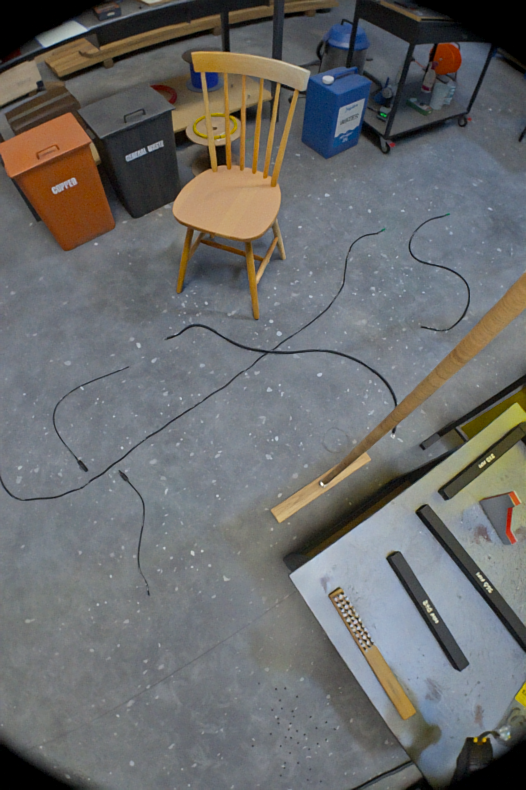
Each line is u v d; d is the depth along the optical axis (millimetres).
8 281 1912
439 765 555
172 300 1865
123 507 1495
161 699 1242
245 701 1246
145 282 1905
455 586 676
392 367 1739
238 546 1447
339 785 1130
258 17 3019
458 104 2400
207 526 1473
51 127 1589
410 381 1714
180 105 2225
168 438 1603
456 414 1656
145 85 1713
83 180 1689
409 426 1634
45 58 2925
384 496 1368
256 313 1790
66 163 1567
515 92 2802
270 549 1444
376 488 1534
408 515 726
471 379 1722
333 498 1518
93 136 1632
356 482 1542
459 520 722
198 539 1455
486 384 1713
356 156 2301
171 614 1353
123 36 1566
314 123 2153
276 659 1300
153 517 1483
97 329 1800
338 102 1938
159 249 1987
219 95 2270
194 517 1485
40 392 1676
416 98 2339
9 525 1457
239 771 1152
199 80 2241
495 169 2311
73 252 1982
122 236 2023
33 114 1835
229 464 1564
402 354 1765
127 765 1146
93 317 1825
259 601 1375
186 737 1195
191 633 1330
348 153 2311
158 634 1326
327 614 660
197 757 1169
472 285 1927
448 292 1905
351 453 960
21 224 2070
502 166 2329
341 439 1609
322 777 1143
